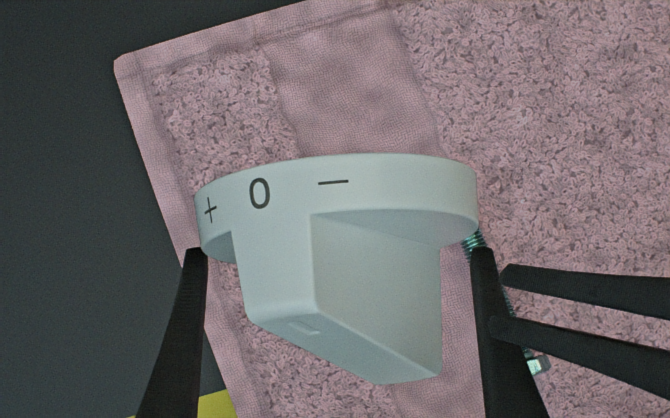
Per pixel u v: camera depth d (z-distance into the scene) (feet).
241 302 1.518
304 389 1.506
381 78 1.538
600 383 1.497
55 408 1.526
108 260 1.541
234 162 1.534
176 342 0.865
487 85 1.534
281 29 1.547
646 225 1.513
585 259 1.511
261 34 1.547
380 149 1.530
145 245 1.541
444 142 1.529
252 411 1.505
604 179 1.520
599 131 1.525
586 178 1.520
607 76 1.531
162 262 1.539
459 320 1.508
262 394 1.506
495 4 1.543
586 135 1.525
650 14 1.537
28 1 1.574
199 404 1.521
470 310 1.509
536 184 1.521
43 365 1.531
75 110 1.559
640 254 1.510
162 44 1.550
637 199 1.516
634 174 1.519
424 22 1.543
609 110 1.527
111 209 1.546
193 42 1.549
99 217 1.546
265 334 1.514
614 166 1.521
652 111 1.526
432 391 1.501
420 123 1.532
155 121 1.541
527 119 1.529
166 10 1.568
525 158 1.524
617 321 1.503
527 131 1.527
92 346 1.532
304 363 1.509
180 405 0.822
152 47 1.550
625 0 1.539
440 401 1.500
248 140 1.536
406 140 1.530
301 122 1.536
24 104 1.562
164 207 1.531
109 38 1.566
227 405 1.520
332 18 1.547
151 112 1.542
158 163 1.536
